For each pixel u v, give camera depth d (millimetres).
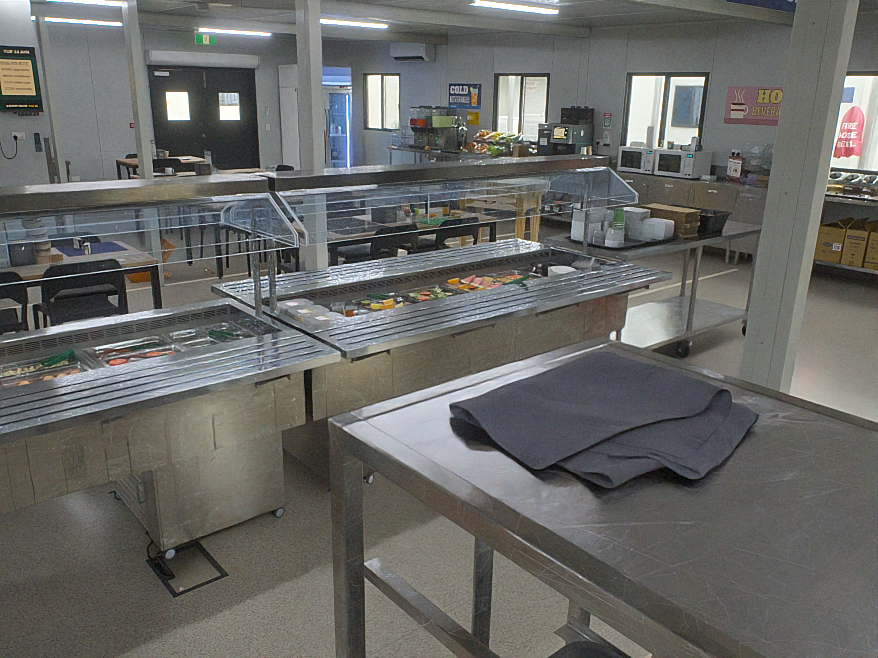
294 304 3634
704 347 5737
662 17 8571
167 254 7347
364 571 764
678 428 679
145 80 12162
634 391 744
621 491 591
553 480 606
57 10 8547
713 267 8419
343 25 10560
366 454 667
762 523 551
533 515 555
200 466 3013
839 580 488
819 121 2237
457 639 683
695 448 642
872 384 5062
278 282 3957
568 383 753
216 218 7272
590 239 4909
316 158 4493
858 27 7569
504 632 2670
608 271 4351
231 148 13463
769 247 2428
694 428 679
